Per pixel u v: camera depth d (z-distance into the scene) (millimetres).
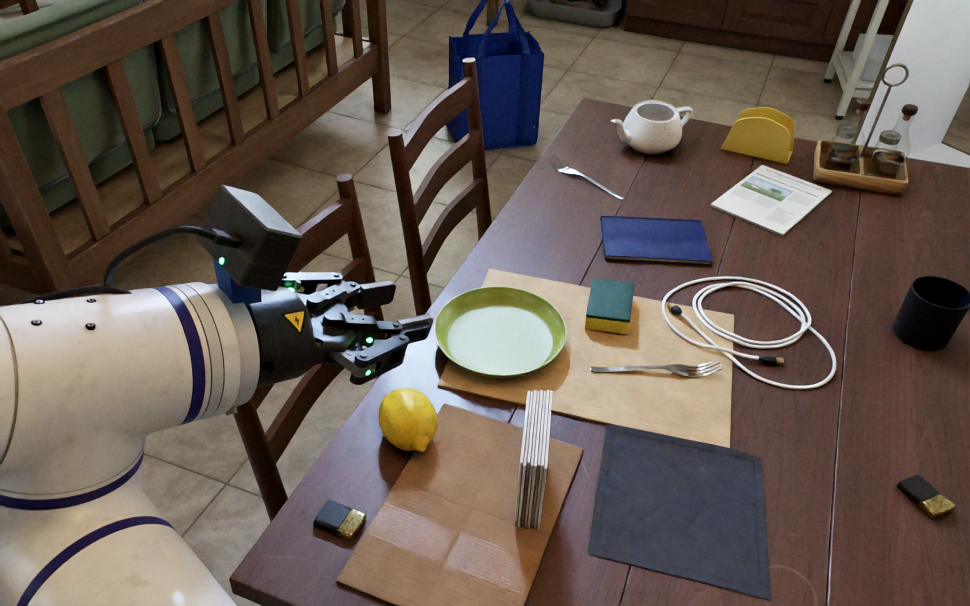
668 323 1280
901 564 973
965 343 1283
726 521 1003
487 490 1019
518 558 946
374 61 3282
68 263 2086
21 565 512
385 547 952
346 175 1328
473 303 1289
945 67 2651
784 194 1603
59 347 489
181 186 2393
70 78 1951
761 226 1517
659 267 1411
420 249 1592
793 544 984
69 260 2093
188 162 2495
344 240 2724
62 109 1960
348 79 3125
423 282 1634
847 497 1042
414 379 1173
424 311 1675
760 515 1012
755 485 1048
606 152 1730
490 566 937
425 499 1005
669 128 1682
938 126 2850
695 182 1642
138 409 520
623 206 1563
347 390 2178
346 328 650
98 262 2175
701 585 936
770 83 3822
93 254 2152
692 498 1027
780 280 1393
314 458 1995
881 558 977
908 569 968
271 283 558
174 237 2698
